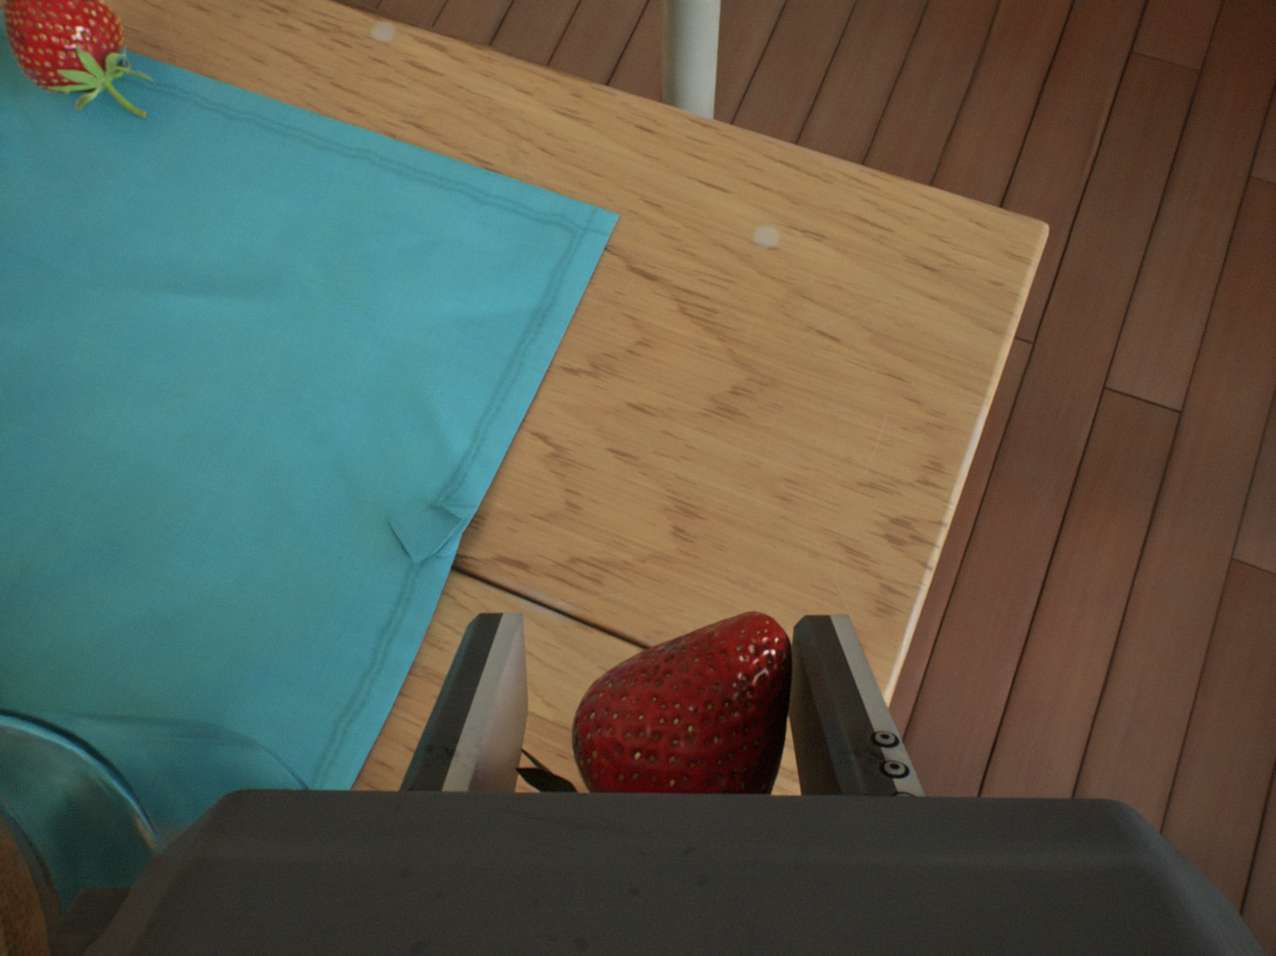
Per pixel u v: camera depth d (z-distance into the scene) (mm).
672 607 261
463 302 290
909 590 258
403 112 312
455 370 284
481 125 309
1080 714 962
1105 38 1181
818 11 1222
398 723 257
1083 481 1028
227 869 89
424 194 302
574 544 268
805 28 1216
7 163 316
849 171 295
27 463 285
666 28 566
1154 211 1111
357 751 255
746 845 92
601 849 91
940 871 89
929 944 81
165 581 272
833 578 260
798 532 264
